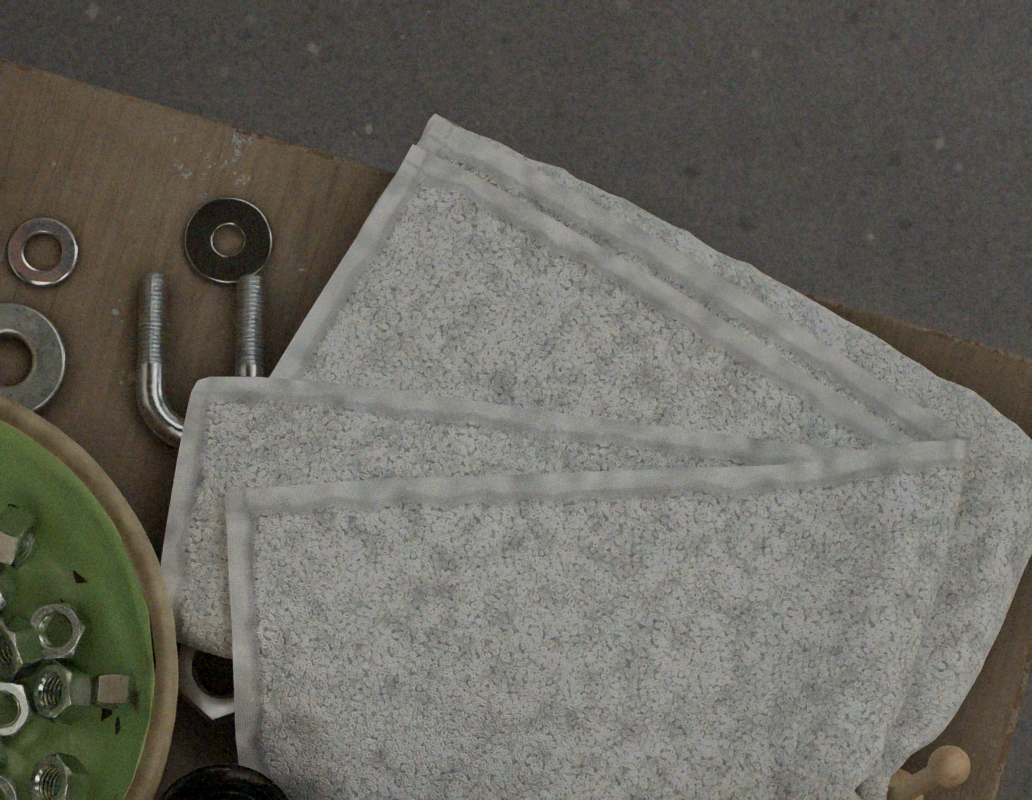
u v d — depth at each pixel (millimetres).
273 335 930
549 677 887
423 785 893
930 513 882
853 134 1705
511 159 912
